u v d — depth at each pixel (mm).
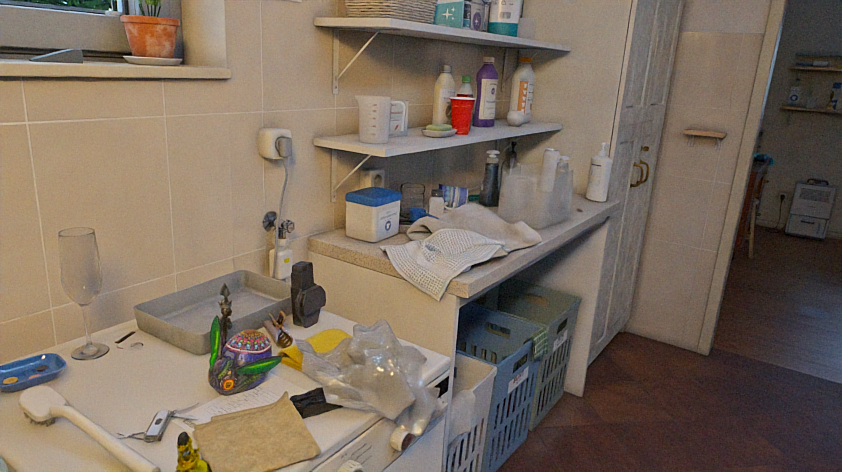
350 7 1446
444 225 1581
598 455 2155
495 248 1484
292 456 756
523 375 2032
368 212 1559
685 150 2851
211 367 884
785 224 5594
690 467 2119
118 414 836
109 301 1166
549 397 2373
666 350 3010
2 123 951
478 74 1997
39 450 753
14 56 1074
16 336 1035
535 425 2297
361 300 1532
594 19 2217
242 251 1422
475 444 1819
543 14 2324
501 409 1941
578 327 2475
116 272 1165
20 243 1010
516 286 2569
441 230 1553
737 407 2524
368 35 1636
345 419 855
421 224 1602
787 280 4183
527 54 2395
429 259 1438
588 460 2125
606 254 2498
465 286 1335
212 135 1284
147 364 972
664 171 2925
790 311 3619
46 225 1038
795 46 5278
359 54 1499
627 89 2247
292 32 1410
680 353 2986
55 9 1133
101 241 1127
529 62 2229
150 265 1224
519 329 2163
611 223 2462
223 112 1295
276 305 1135
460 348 2339
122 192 1141
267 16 1339
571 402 2489
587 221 1977
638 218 2855
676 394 2599
